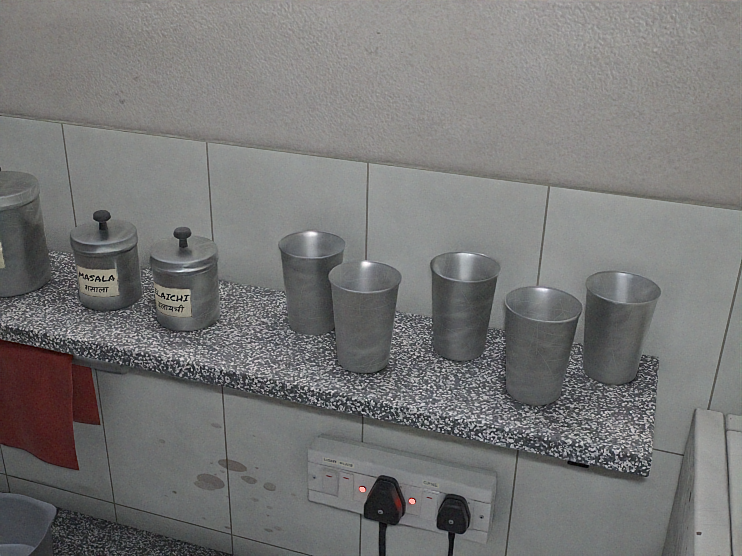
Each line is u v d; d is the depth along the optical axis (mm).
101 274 992
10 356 1167
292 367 912
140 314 1009
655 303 859
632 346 871
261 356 931
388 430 1111
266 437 1183
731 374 932
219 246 1077
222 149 1019
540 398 854
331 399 875
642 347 883
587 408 856
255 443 1194
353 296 858
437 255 986
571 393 879
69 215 1133
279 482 1210
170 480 1279
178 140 1033
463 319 903
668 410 973
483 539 1080
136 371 1210
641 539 1056
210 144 1021
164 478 1281
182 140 1031
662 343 942
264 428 1178
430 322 1006
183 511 1298
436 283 902
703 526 741
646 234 898
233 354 933
